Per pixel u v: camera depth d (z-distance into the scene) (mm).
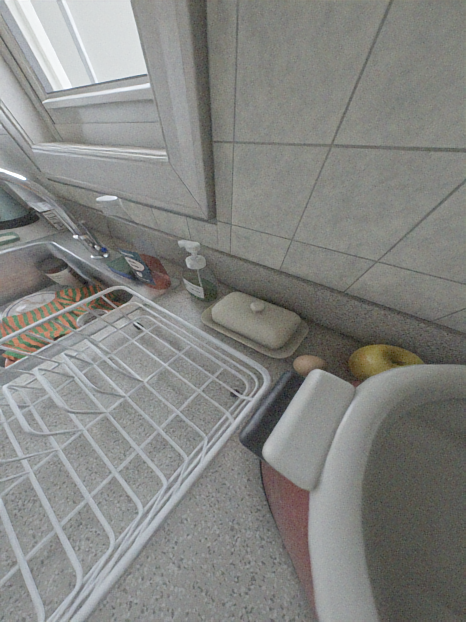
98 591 90
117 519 177
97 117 356
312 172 175
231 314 287
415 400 99
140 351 305
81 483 181
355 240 199
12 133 455
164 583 152
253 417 135
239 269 343
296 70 134
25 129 436
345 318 284
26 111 422
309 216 208
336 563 60
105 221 538
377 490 157
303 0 112
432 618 116
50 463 208
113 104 314
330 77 127
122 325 317
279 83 143
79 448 217
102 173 368
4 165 716
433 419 169
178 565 158
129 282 432
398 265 194
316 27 116
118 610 144
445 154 125
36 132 450
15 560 162
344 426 86
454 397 101
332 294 262
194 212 296
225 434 134
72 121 404
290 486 103
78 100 333
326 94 134
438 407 142
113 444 219
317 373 106
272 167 191
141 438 222
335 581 57
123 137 352
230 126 184
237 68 150
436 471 164
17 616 144
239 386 262
